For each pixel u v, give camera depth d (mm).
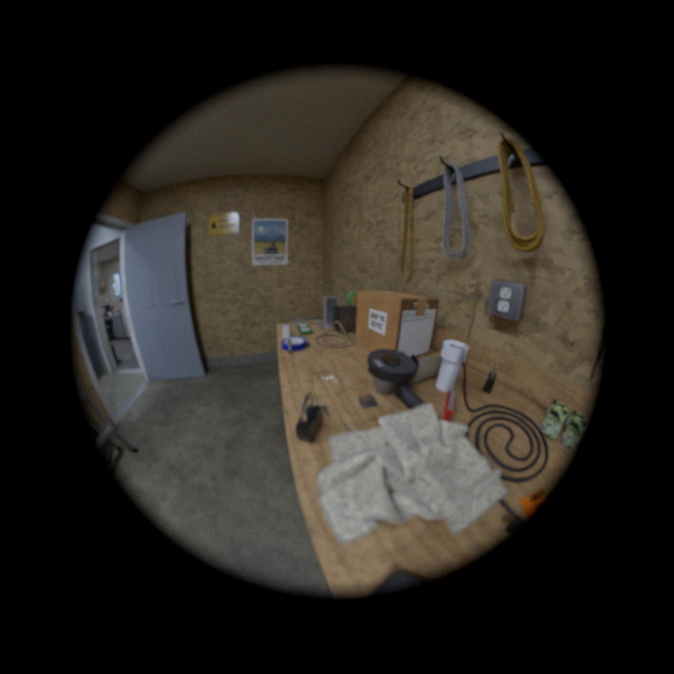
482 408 299
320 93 502
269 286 2068
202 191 1364
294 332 832
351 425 299
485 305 460
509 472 143
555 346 244
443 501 124
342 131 948
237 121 634
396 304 491
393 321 512
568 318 203
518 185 235
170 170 881
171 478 589
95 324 1055
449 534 94
